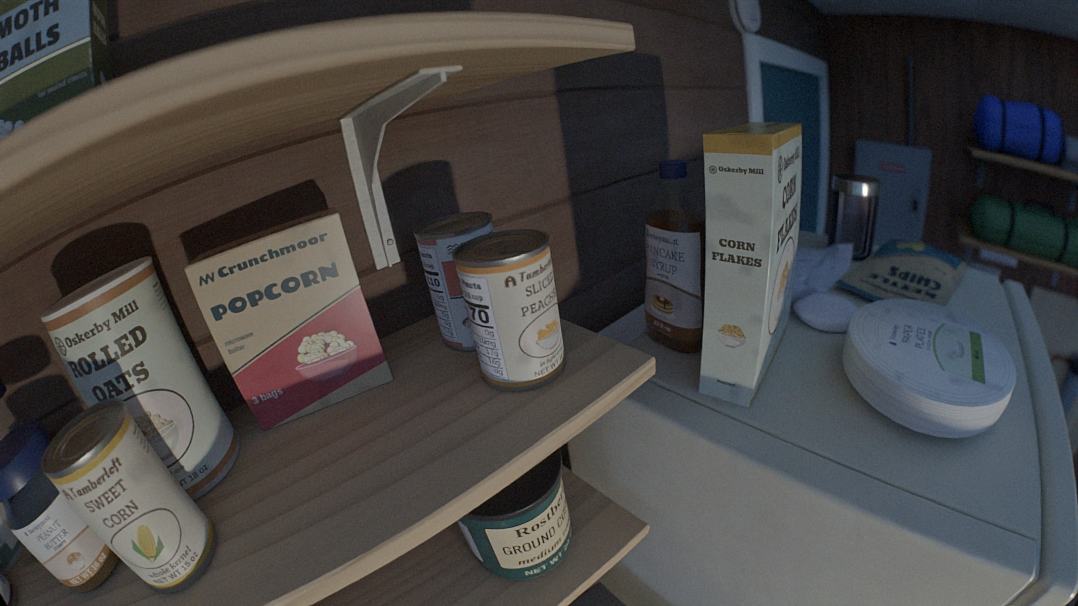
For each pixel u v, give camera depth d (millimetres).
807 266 662
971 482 210
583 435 542
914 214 1305
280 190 330
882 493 247
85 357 159
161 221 260
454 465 256
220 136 205
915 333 338
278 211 334
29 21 70
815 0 1129
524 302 293
